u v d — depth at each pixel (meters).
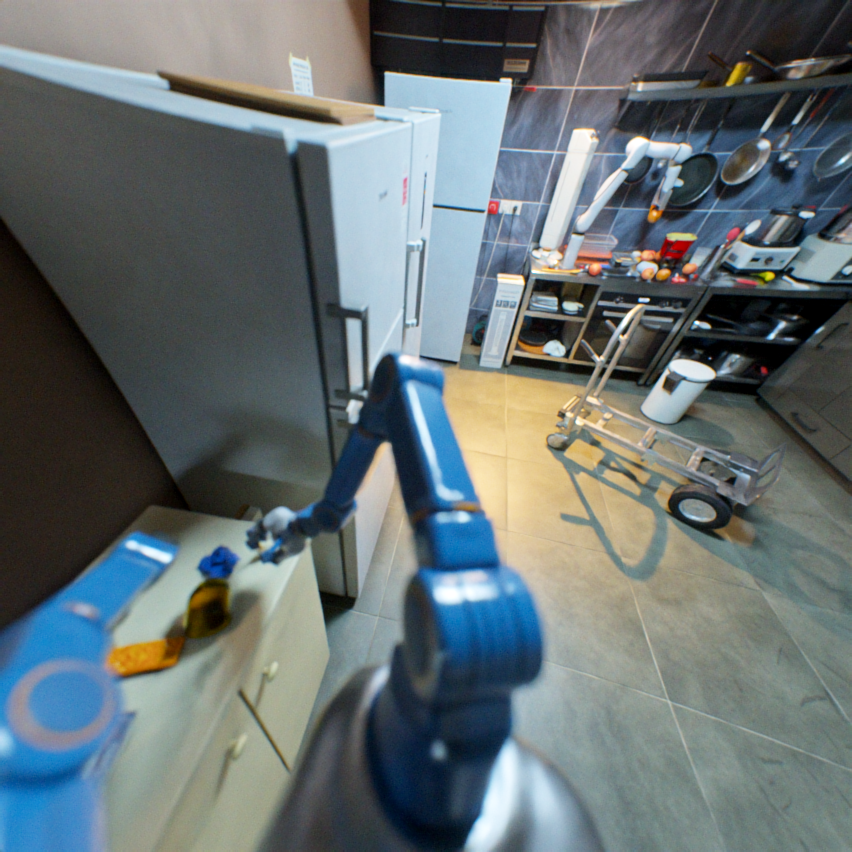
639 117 2.742
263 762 0.983
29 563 1.011
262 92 0.900
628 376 3.470
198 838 0.736
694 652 1.726
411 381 0.523
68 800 0.291
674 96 2.476
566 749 1.438
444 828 0.368
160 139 0.658
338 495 0.668
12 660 0.342
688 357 3.170
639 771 1.427
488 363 3.421
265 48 1.570
